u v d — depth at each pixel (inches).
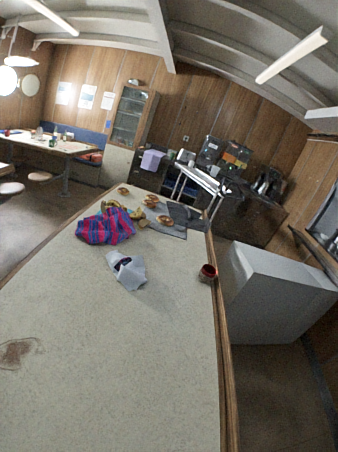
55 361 11.83
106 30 53.25
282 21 22.86
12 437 5.05
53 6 30.39
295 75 44.76
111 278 22.86
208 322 22.02
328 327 48.41
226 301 40.17
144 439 8.84
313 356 48.38
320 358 45.06
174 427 10.29
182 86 86.14
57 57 74.64
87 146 80.65
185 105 92.32
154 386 13.28
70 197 90.65
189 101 90.78
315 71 36.59
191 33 40.97
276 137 95.02
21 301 14.75
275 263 42.18
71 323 15.63
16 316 13.23
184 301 23.93
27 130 83.89
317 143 81.67
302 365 46.85
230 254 45.69
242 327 44.15
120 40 59.09
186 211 51.57
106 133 104.65
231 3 21.66
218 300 25.61
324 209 72.92
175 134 102.49
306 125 86.80
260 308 40.28
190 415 11.53
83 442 7.20
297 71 42.76
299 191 92.60
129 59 78.10
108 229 30.34
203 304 24.54
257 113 89.17
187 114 95.19
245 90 82.84
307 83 45.27
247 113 90.27
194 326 20.85
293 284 36.80
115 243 28.59
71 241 25.54
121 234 29.31
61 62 77.00
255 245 114.85
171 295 24.10
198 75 81.56
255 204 97.85
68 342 13.88
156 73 82.70
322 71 34.30
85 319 16.70
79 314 16.87
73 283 19.78
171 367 15.47
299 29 22.96
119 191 45.66
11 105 68.73
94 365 13.11
